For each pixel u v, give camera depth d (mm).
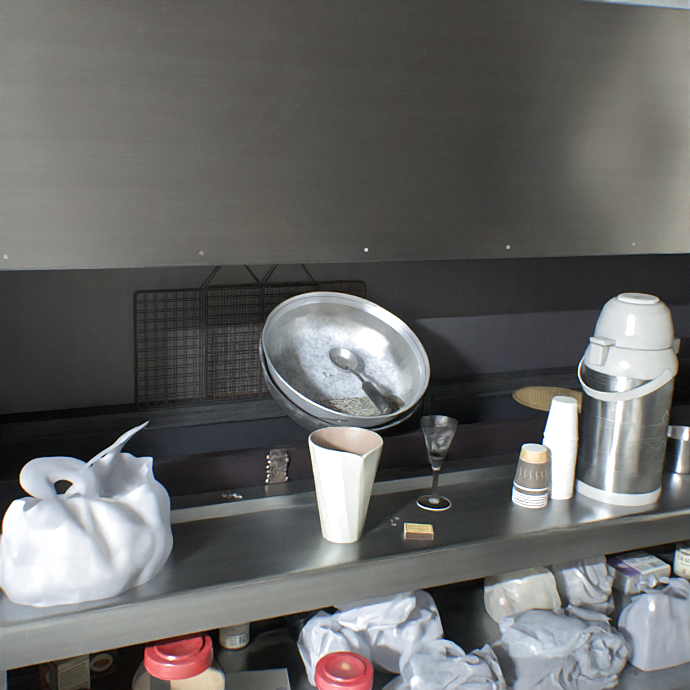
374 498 1840
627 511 1831
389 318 2013
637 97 1771
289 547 1614
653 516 1832
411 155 1603
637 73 1756
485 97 1634
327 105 1517
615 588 2486
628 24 1718
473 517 1770
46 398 1888
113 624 1408
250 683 1953
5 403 1857
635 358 1790
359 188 1579
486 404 2253
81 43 1342
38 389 1877
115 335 1913
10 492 1613
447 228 1669
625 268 2424
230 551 1590
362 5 1500
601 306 2424
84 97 1362
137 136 1407
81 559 1380
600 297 2415
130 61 1376
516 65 1643
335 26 1490
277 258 1549
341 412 1812
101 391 1931
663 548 2726
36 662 1372
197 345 1955
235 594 1483
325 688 1758
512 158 1688
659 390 1807
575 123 1727
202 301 1912
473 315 2266
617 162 1793
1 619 1354
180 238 1473
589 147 1756
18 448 1812
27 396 1871
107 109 1379
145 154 1418
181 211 1463
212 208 1481
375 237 1615
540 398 2202
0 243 1365
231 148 1469
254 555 1579
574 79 1701
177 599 1444
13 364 1844
